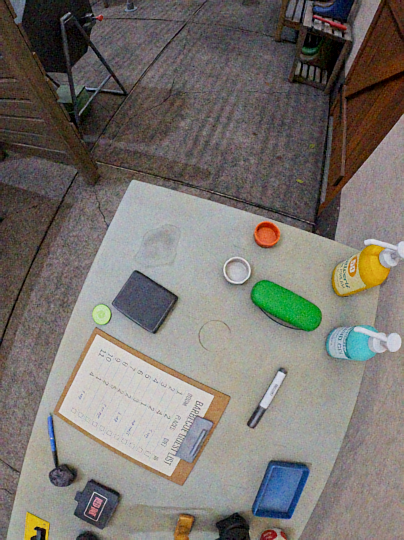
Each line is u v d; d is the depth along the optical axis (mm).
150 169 1523
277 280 559
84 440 461
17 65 689
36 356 1207
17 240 1411
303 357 508
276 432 462
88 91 1783
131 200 627
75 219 1438
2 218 1464
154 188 635
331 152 1461
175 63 1850
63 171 1547
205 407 479
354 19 1294
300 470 428
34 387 1158
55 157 1465
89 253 1373
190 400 484
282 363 506
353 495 358
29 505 399
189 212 613
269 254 577
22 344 1228
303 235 589
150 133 1611
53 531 379
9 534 362
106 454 453
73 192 1494
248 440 459
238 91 1724
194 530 393
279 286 522
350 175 1037
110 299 555
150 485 431
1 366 1187
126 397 487
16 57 657
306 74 1717
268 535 365
